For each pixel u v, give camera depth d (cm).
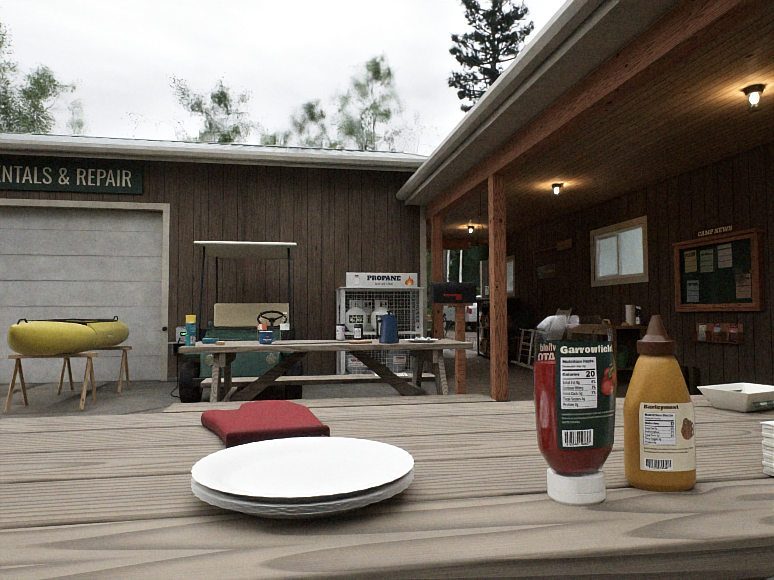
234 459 60.7
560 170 637.2
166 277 772.4
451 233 1128.8
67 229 768.8
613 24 318.2
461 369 576.3
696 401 115.4
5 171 738.7
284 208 806.3
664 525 47.9
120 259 781.2
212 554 42.4
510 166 538.2
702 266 620.7
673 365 57.8
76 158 758.5
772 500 54.2
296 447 66.1
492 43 3525.7
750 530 46.7
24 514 51.2
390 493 50.3
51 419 98.1
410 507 52.6
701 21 279.1
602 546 43.7
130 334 781.7
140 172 769.4
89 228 774.0
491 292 570.4
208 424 87.7
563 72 381.1
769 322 534.8
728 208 585.4
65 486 59.5
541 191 745.9
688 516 50.0
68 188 751.8
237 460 60.9
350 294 745.1
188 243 780.0
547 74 384.2
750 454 71.9
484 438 81.7
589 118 407.0
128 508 52.6
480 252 683.1
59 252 766.5
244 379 421.3
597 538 45.2
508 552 42.6
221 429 80.1
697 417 97.6
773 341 530.3
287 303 735.6
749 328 558.1
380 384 731.4
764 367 540.3
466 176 649.4
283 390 676.8
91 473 64.4
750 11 263.6
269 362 555.1
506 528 47.4
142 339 784.3
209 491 50.6
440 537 45.5
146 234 788.1
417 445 77.5
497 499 54.8
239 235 793.1
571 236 911.2
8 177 739.0
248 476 56.8
